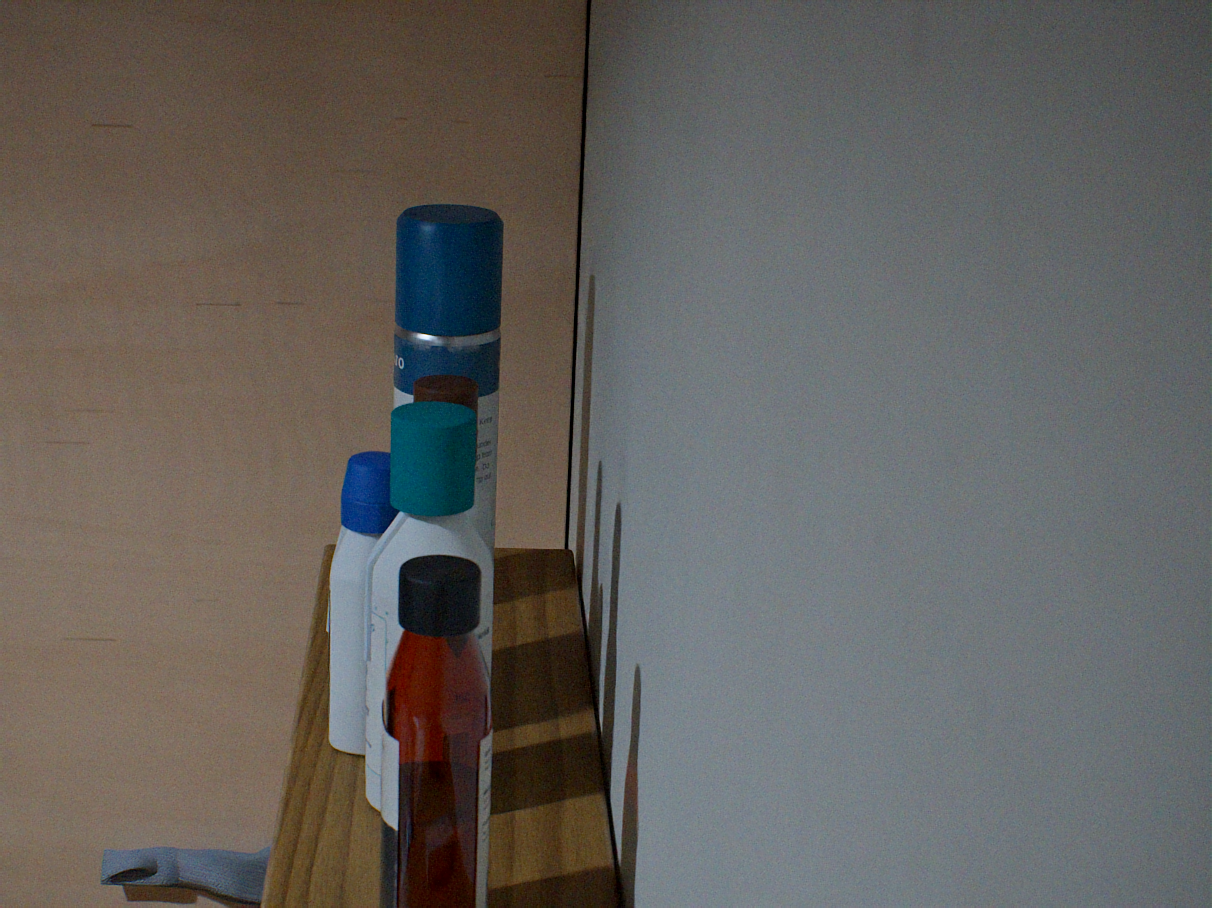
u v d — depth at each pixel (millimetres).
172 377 1196
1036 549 254
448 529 828
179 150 1158
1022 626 259
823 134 409
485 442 1044
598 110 1068
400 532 829
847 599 373
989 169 281
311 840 837
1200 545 199
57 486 1211
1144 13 219
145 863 1271
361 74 1152
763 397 479
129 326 1186
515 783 891
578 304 1199
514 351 1203
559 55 1155
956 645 293
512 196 1176
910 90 331
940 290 307
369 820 855
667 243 704
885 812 337
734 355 530
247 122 1156
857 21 377
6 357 1187
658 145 744
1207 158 199
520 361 1205
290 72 1149
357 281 1186
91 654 1243
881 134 353
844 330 382
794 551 431
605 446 964
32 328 1183
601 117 1044
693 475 613
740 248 524
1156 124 214
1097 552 230
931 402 311
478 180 1173
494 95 1159
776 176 468
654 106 763
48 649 1241
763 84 491
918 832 313
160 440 1207
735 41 543
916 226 325
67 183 1160
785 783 436
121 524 1220
